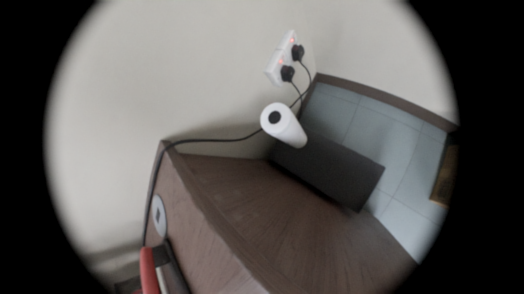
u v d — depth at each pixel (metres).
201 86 0.225
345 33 0.322
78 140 0.099
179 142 0.190
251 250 0.090
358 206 0.281
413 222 0.323
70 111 0.081
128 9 0.083
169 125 0.211
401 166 0.420
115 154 0.151
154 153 0.208
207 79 0.227
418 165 0.366
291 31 0.299
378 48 0.286
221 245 0.087
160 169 0.179
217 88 0.255
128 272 0.229
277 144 0.464
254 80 0.325
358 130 0.577
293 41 0.317
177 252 0.124
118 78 0.118
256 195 0.212
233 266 0.077
